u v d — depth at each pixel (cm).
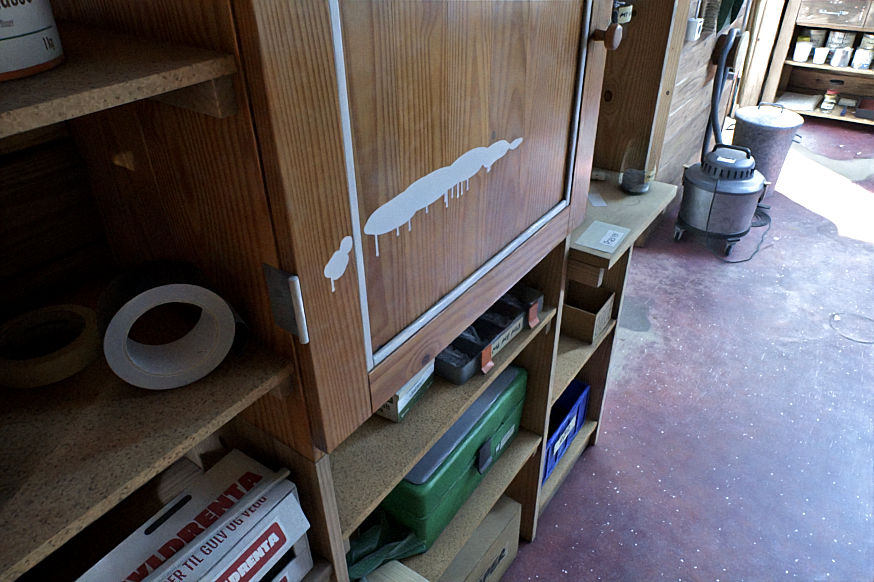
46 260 69.8
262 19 42.9
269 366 60.8
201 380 59.2
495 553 146.4
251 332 63.8
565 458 174.8
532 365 133.8
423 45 59.7
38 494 48.4
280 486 70.7
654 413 204.0
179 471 93.0
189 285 54.0
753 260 283.4
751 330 240.2
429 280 74.7
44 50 41.1
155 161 59.0
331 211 55.0
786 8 416.0
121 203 67.5
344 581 84.3
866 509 172.2
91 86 38.4
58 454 51.8
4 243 65.6
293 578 76.6
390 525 116.0
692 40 243.2
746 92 434.2
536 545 164.4
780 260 283.0
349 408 67.5
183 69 42.1
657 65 129.3
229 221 56.3
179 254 65.1
